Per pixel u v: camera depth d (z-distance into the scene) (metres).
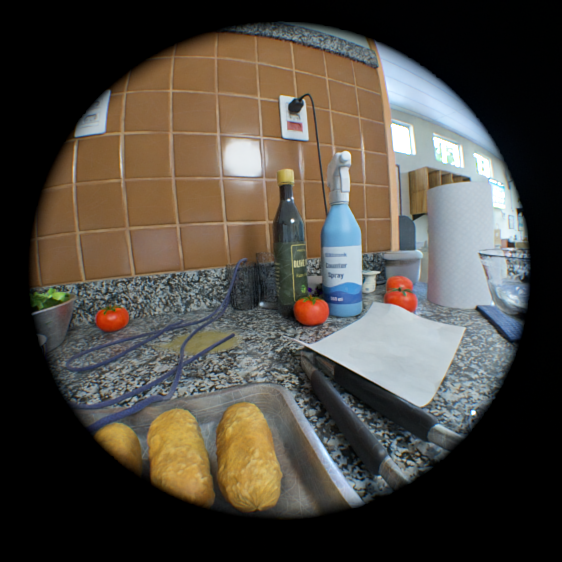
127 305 0.435
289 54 0.517
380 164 0.654
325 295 0.397
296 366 0.241
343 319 0.373
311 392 0.196
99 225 0.417
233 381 0.220
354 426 0.125
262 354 0.273
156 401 0.154
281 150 0.539
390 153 0.660
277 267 0.397
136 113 0.415
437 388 0.177
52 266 0.388
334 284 0.377
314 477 0.104
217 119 0.477
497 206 3.742
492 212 0.339
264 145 0.523
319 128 0.569
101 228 0.419
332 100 0.575
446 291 0.386
